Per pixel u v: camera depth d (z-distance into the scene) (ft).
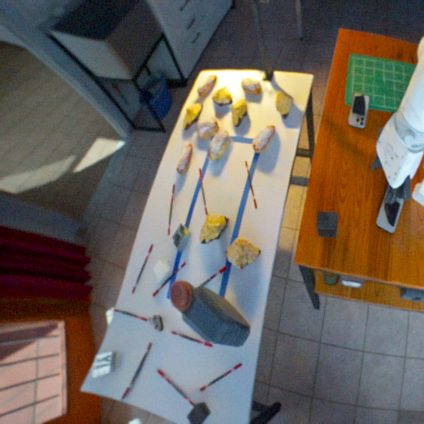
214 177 3.595
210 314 1.997
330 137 3.237
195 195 3.489
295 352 5.097
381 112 3.401
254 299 3.008
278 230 3.322
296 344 5.156
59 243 4.781
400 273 2.647
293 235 5.998
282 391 4.798
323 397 4.778
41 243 4.521
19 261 4.043
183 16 6.651
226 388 2.611
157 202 3.445
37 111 7.556
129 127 7.005
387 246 2.749
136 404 2.441
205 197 3.479
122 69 5.133
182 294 1.848
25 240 4.324
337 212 2.881
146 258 3.095
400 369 4.972
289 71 7.933
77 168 6.681
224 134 3.701
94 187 6.426
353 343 5.179
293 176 6.543
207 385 2.580
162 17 5.828
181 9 6.354
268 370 4.942
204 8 7.602
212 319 2.002
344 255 2.712
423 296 3.452
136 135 7.152
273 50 8.360
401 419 4.584
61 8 4.853
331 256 2.707
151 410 2.428
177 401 2.494
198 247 3.217
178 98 7.667
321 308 5.432
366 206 2.910
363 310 5.424
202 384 2.602
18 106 7.607
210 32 8.348
